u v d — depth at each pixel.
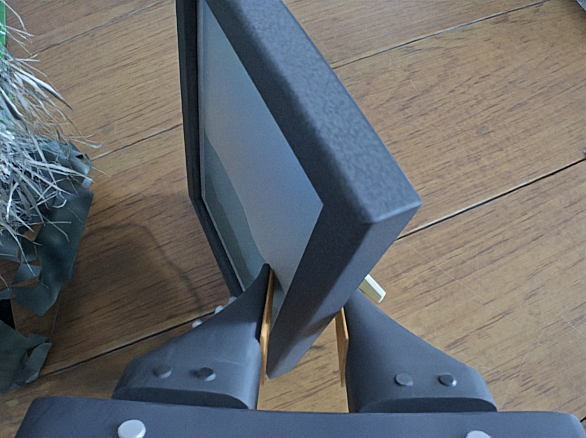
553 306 0.237
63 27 0.365
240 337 0.128
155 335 0.254
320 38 0.329
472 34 0.319
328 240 0.102
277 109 0.104
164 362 0.115
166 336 0.252
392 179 0.089
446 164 0.278
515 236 0.256
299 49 0.104
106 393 0.241
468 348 0.234
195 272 0.265
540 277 0.245
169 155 0.300
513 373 0.226
